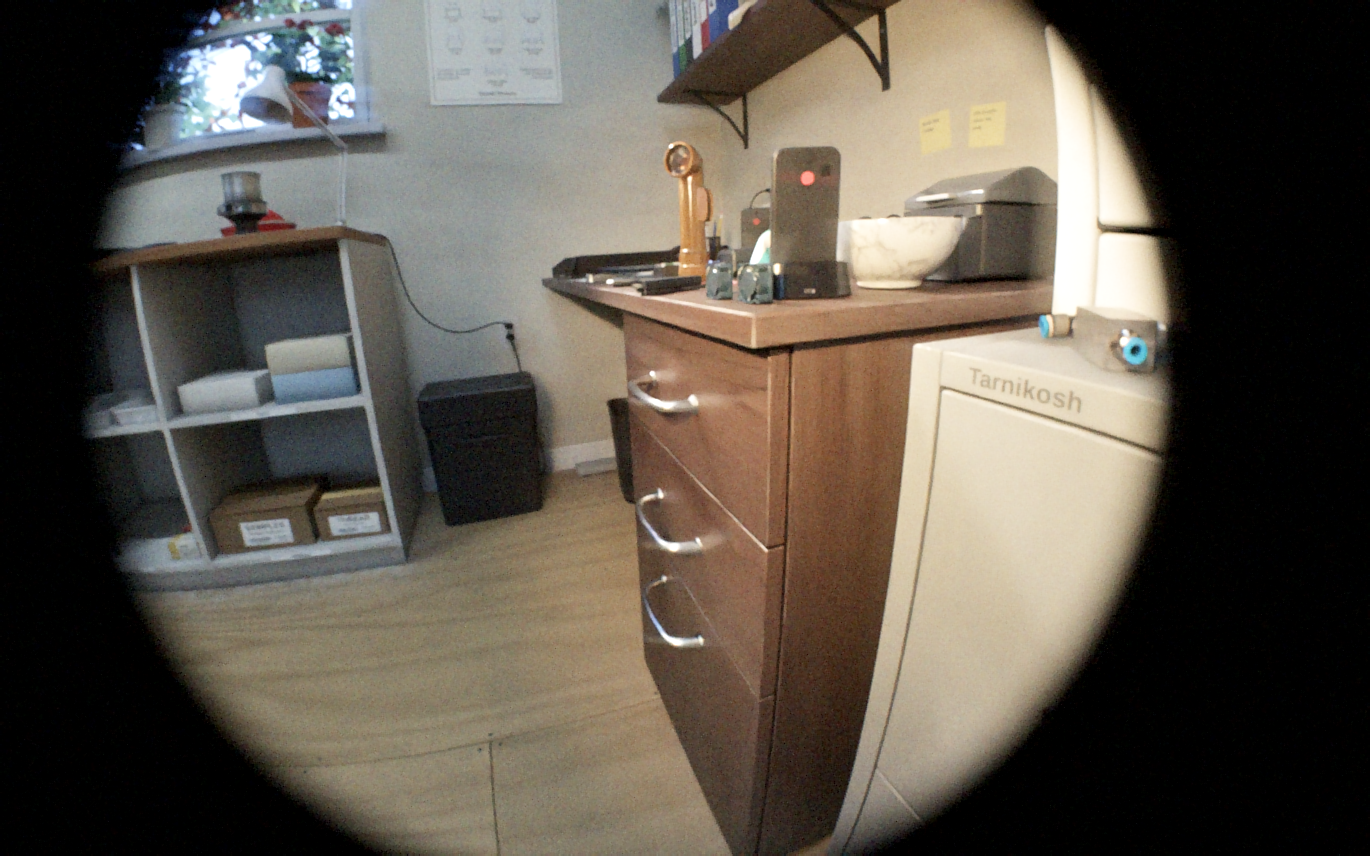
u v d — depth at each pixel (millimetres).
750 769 448
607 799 638
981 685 250
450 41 1425
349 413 1556
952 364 263
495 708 810
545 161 1587
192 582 1116
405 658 929
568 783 666
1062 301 285
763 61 1243
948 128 852
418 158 1478
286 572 1185
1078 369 208
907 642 312
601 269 1306
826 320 339
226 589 1133
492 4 1434
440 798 636
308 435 1532
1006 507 235
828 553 400
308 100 1302
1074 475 197
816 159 380
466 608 1083
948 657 276
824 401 365
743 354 381
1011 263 488
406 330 1574
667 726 760
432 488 1695
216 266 1296
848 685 449
